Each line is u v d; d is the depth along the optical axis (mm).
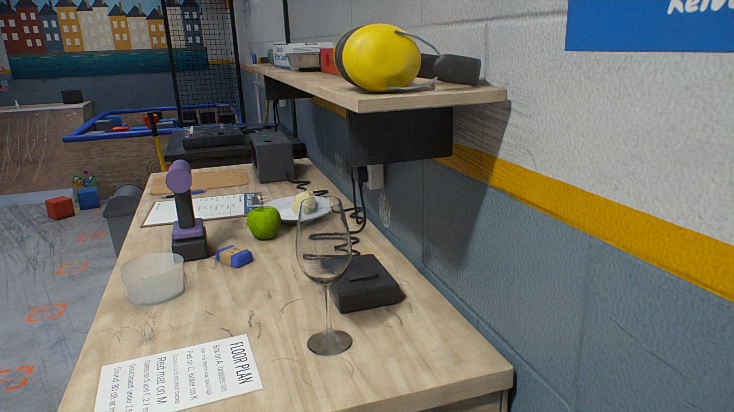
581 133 542
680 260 443
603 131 512
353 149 764
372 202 1318
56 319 2707
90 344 808
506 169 691
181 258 1101
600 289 544
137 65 6559
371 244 1165
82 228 4095
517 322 712
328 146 1736
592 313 561
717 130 396
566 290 599
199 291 971
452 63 623
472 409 726
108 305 930
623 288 512
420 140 792
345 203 1470
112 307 922
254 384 696
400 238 1143
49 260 3484
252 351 774
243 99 5027
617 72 485
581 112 538
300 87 927
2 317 2749
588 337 572
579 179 554
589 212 546
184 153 2002
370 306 879
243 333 823
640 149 470
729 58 380
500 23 662
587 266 559
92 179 4781
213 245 1194
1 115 5763
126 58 6500
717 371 422
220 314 884
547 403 666
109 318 885
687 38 410
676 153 434
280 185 1685
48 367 2295
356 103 594
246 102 5102
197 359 756
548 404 664
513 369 716
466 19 744
